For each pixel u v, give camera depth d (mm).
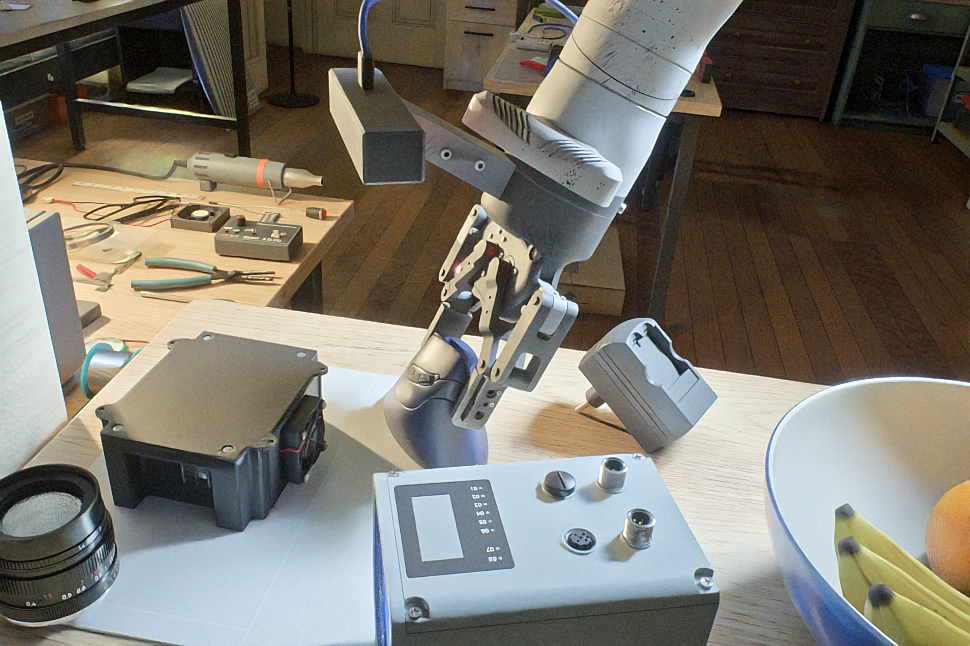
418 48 5351
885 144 4602
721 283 2924
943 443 497
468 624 321
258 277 1024
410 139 393
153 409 488
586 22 450
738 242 3255
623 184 471
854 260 3181
